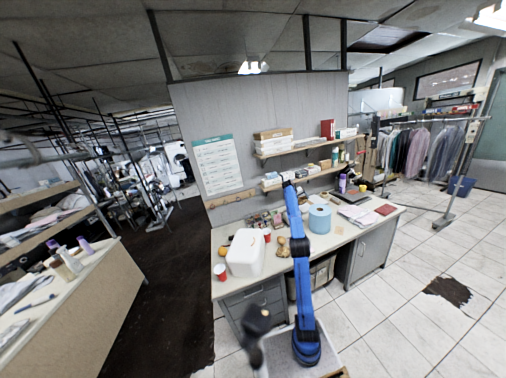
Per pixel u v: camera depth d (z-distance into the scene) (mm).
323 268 1285
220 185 1380
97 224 3303
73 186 1242
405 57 2442
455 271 1346
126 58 1256
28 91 1367
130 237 3072
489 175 2318
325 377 720
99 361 1037
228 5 955
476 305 1075
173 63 1555
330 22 1293
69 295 975
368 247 1264
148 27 994
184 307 1543
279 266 952
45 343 792
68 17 780
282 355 908
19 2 628
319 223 1116
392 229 1317
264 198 1578
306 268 739
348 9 1125
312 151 1453
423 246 1687
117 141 6131
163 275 2001
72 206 2690
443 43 1994
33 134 3073
